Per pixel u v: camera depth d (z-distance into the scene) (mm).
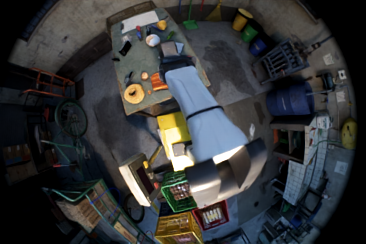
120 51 463
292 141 911
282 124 1016
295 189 662
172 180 975
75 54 863
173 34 508
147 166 476
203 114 120
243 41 1264
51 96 1297
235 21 1065
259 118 1309
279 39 684
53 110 921
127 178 377
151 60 526
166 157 1334
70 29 433
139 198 380
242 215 1380
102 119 1317
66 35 463
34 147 892
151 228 1392
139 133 1323
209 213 1031
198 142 103
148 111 1313
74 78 1289
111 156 1336
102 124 1320
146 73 498
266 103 1300
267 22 652
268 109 1289
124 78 530
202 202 105
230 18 1150
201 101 131
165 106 1085
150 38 468
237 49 1274
